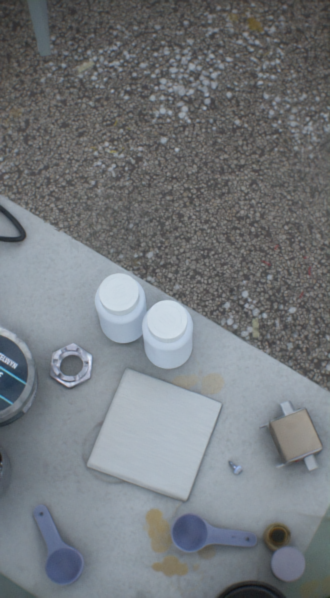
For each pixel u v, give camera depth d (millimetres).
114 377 1147
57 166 2190
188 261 2113
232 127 2218
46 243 1203
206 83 2255
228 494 1102
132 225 2141
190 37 2297
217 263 2111
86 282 1186
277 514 1094
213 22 2310
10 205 1220
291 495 1101
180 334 1055
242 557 1079
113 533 1088
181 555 1080
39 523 1084
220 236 2132
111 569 1076
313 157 2192
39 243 1203
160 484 1100
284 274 2102
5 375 1098
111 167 2188
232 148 2201
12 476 1110
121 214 2150
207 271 2105
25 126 2223
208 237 2131
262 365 1150
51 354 1157
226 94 2246
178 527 1082
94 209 2155
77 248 1200
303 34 2298
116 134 2215
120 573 1074
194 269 2107
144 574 1074
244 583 943
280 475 1108
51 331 1166
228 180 2175
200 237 2131
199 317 1170
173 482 1101
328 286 2092
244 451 1117
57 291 1182
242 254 2118
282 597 939
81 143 2208
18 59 2281
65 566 1075
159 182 2175
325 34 2297
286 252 2118
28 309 1175
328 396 1138
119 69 2269
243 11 2320
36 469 1112
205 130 2216
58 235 1206
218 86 2253
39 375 1148
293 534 1086
